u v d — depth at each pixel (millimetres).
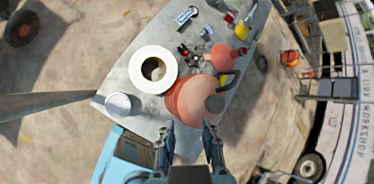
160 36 502
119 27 1063
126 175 566
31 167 632
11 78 564
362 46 1882
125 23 1083
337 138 1954
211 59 588
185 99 357
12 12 469
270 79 1915
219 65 588
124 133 967
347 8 2544
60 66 849
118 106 370
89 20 936
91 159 972
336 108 2321
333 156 1820
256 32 728
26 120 664
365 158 1072
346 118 1934
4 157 454
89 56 968
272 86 1943
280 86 2052
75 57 911
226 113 1561
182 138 551
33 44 681
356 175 1079
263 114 1862
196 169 90
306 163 2431
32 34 624
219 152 139
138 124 478
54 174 767
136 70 373
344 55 2514
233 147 1634
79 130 937
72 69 905
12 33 393
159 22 497
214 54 579
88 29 942
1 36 441
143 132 485
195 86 364
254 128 1788
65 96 226
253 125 1775
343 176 1336
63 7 791
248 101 1710
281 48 2078
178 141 544
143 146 914
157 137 508
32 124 700
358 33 2052
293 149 2481
